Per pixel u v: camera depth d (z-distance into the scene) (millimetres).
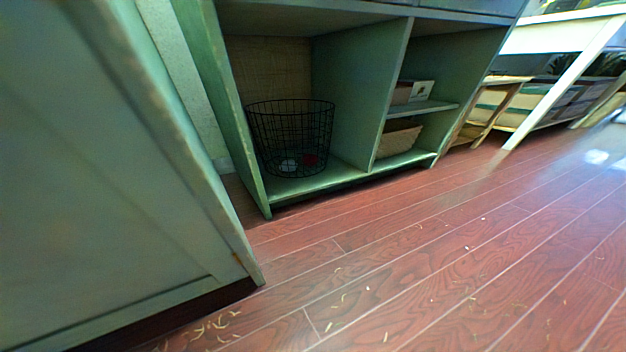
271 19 430
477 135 1133
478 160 1060
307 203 763
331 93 758
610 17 759
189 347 380
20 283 214
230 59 673
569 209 705
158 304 344
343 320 415
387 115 627
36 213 176
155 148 177
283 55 734
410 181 888
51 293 240
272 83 782
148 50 224
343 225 657
